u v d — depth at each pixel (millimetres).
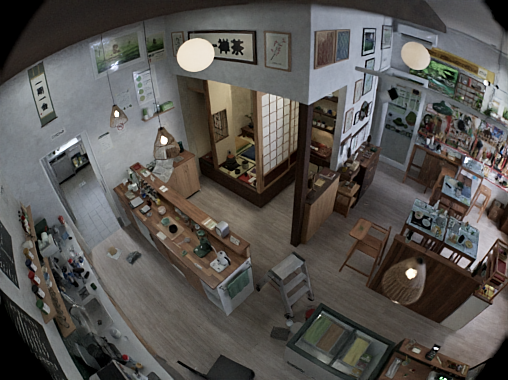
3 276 1070
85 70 2836
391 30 4082
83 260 2823
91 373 1479
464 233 2886
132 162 4234
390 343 2102
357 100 3801
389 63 4698
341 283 3665
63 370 1043
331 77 2883
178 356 2786
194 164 4895
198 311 3362
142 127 4122
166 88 4166
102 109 3367
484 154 3988
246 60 2889
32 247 1973
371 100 4469
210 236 3307
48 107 2572
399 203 4924
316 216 4117
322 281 3720
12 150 2258
